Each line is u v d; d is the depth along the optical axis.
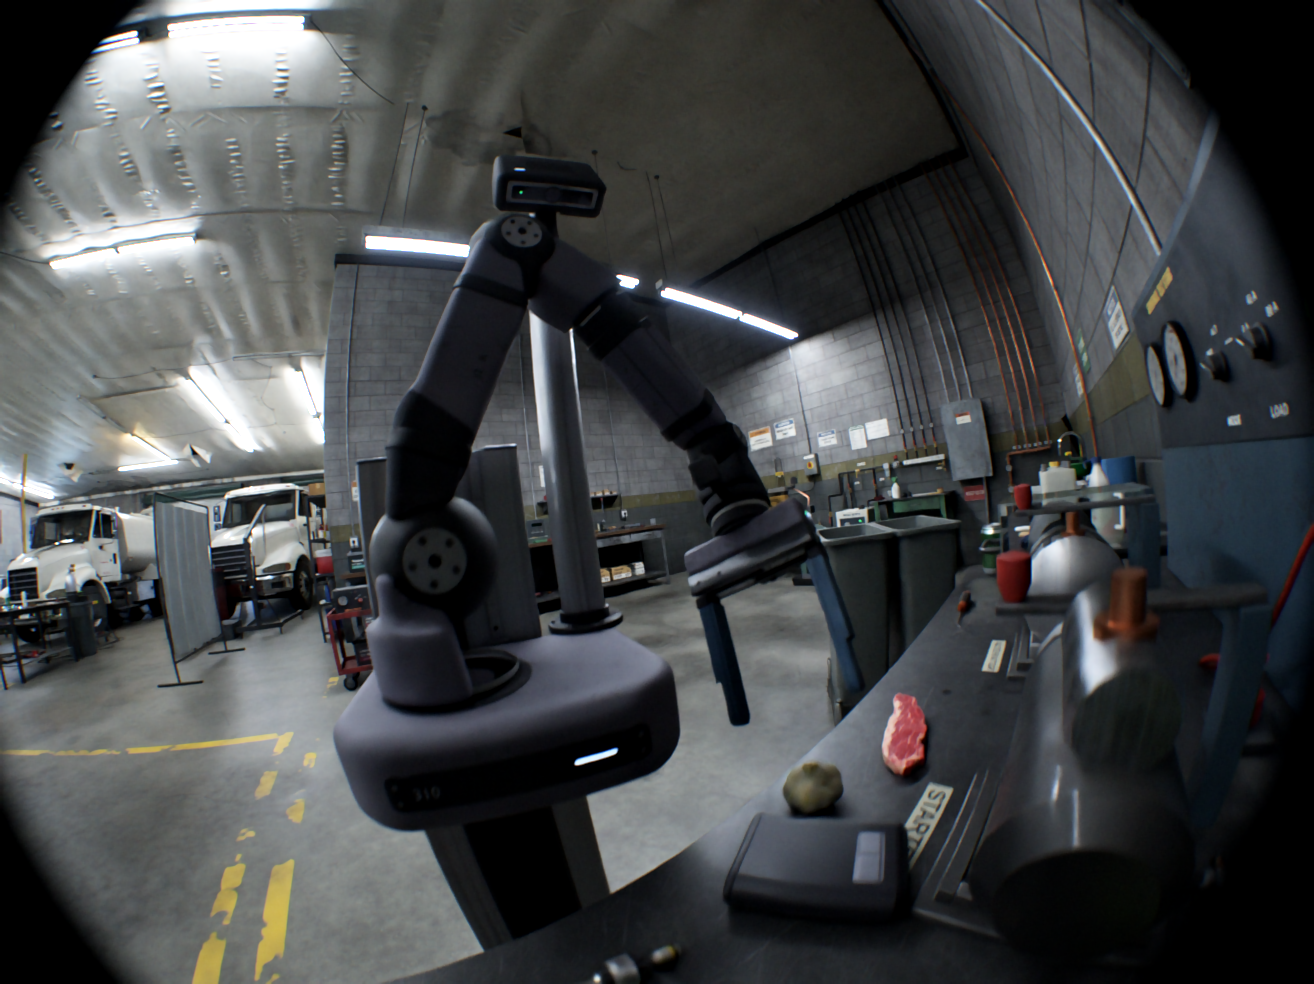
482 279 0.299
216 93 1.096
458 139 2.814
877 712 0.371
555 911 0.397
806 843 0.197
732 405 6.349
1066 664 0.114
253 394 6.467
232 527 6.145
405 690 0.236
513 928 0.371
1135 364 0.641
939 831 0.183
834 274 4.533
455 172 3.275
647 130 3.090
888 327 4.027
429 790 0.200
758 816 0.236
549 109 2.672
